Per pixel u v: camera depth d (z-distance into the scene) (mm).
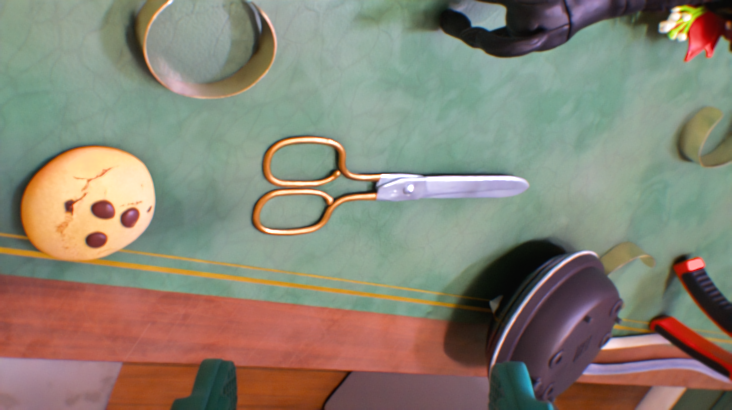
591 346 561
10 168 347
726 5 462
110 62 341
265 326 481
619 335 703
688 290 665
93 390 594
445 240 516
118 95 351
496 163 497
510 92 468
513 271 572
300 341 504
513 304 519
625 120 535
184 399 234
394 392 1661
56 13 320
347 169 440
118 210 365
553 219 560
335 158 431
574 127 514
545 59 466
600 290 523
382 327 537
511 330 513
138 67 349
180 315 443
